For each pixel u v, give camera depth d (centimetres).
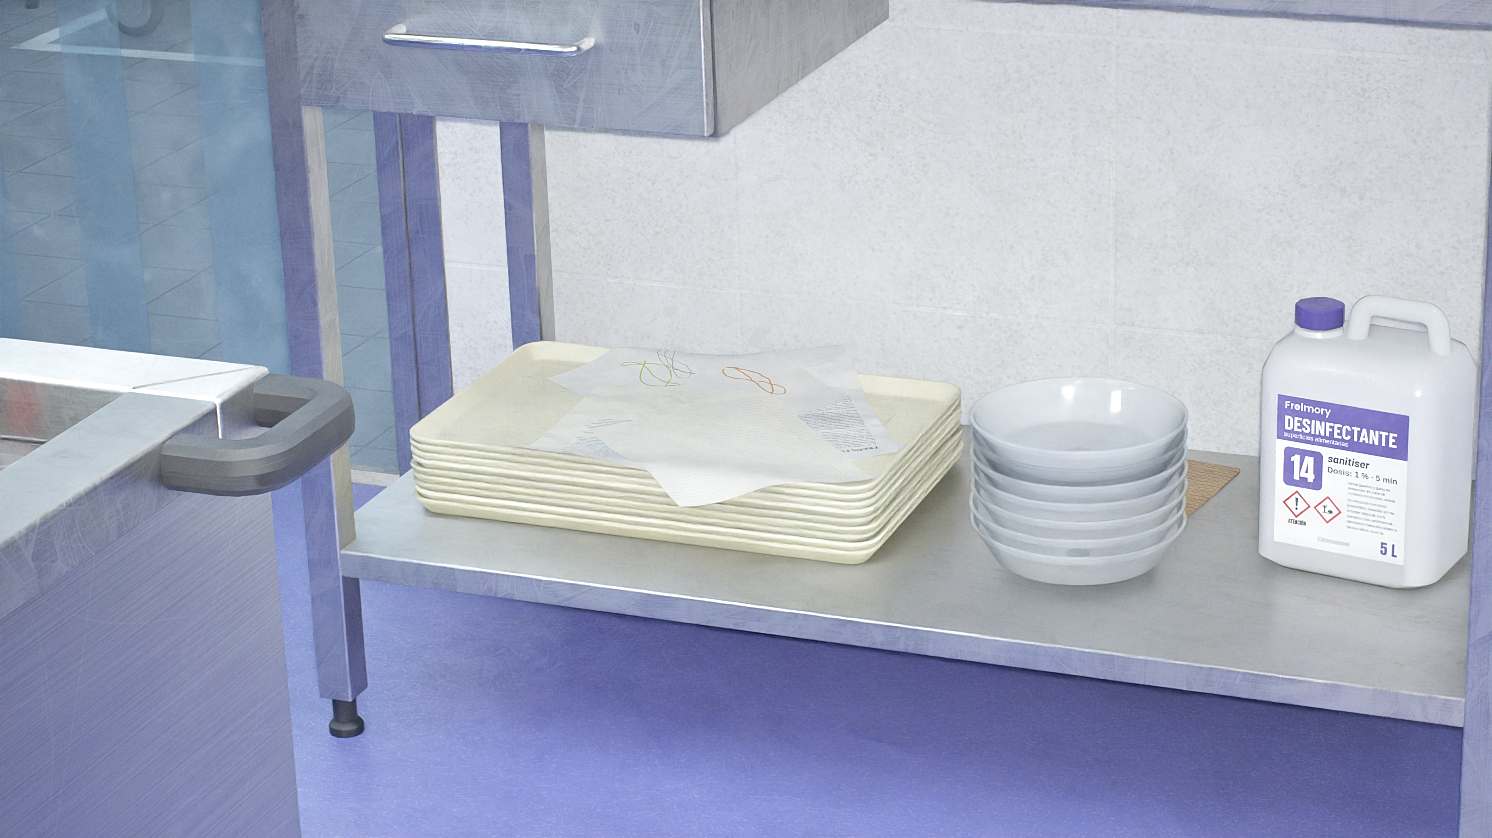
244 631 195.6
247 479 182.8
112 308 491.9
